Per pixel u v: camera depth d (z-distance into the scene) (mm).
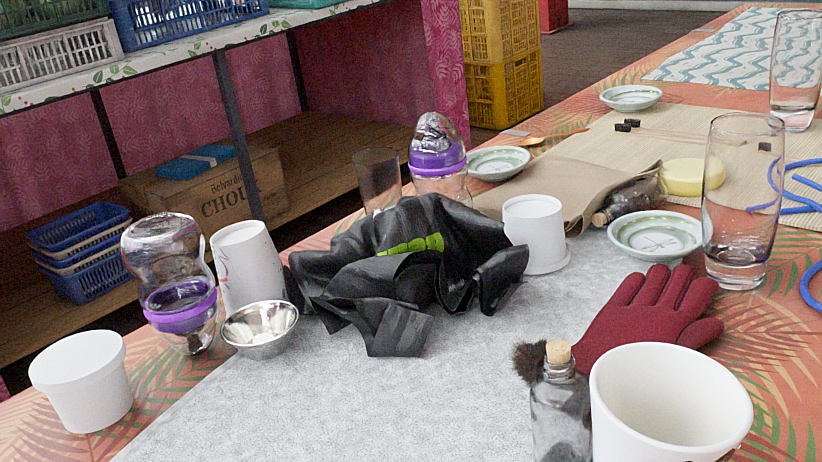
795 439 481
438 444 515
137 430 580
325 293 664
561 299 665
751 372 547
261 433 552
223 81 2393
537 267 700
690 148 947
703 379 406
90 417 578
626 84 1259
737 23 1556
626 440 359
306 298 687
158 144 3596
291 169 3267
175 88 3581
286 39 4014
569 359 436
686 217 728
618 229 736
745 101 1101
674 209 807
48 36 1986
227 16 2701
